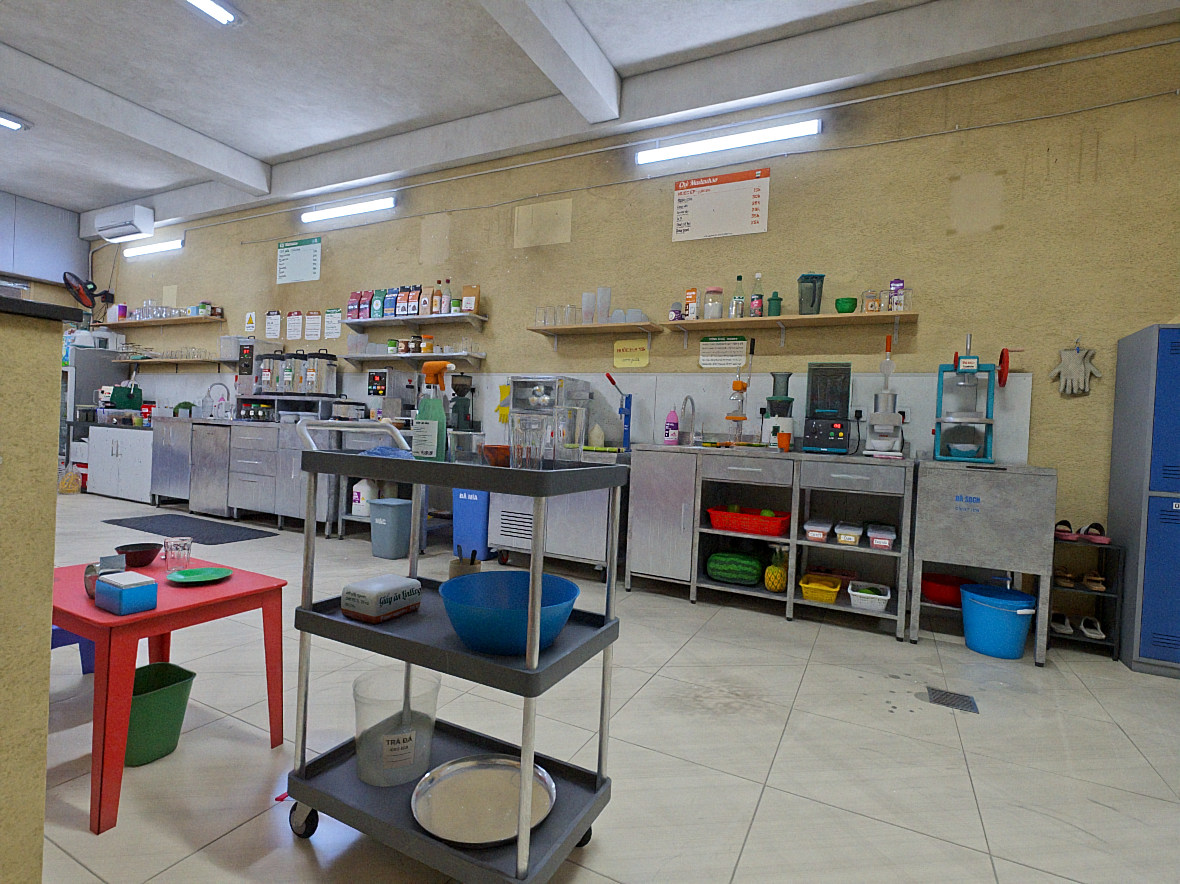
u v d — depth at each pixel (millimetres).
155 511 5249
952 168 3182
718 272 3756
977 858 1314
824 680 2253
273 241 5758
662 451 3362
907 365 3268
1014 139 3058
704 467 3160
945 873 1263
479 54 3765
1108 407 2874
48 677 1049
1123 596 2630
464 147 4547
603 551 3434
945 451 3171
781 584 3032
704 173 3805
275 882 1148
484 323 4589
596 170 4160
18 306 973
